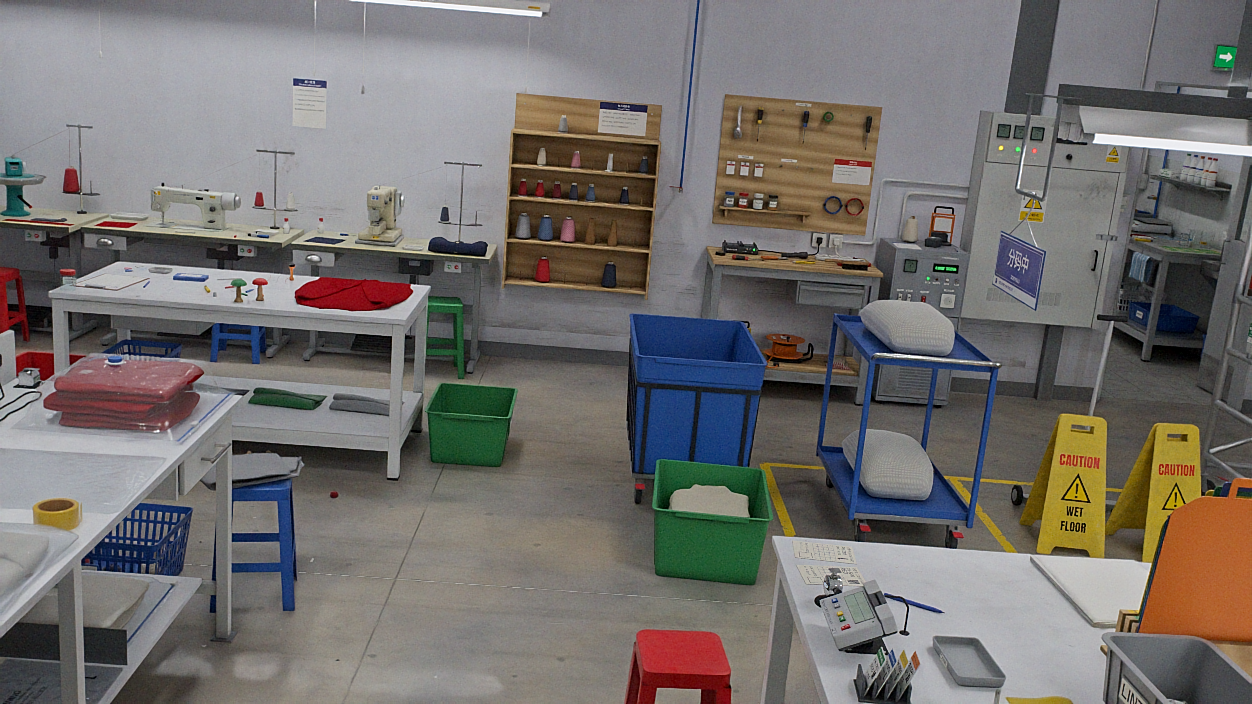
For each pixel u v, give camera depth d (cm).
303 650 406.6
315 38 751.8
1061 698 231.3
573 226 768.8
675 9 749.4
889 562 290.7
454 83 759.4
